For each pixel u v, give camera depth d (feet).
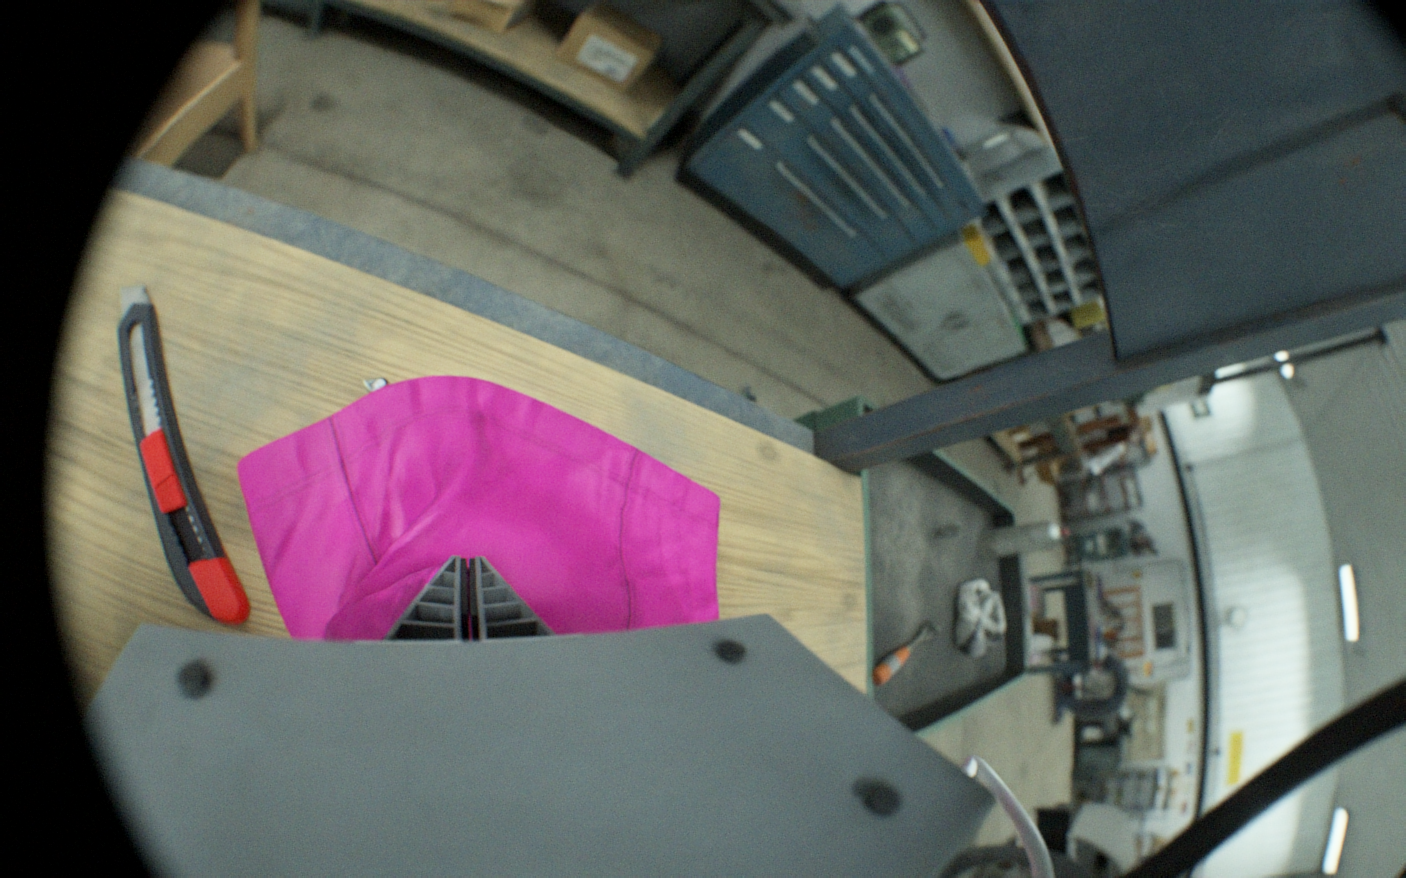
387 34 1.600
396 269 0.522
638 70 3.289
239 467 0.255
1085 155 0.366
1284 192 0.275
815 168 4.759
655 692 0.212
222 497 0.238
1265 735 12.771
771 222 5.682
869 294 7.413
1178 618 18.964
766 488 1.081
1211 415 19.501
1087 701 14.745
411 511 0.464
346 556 0.387
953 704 2.018
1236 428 18.189
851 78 3.470
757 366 5.560
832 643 1.146
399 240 2.292
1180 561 19.561
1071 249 6.765
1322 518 13.180
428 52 2.112
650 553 0.774
